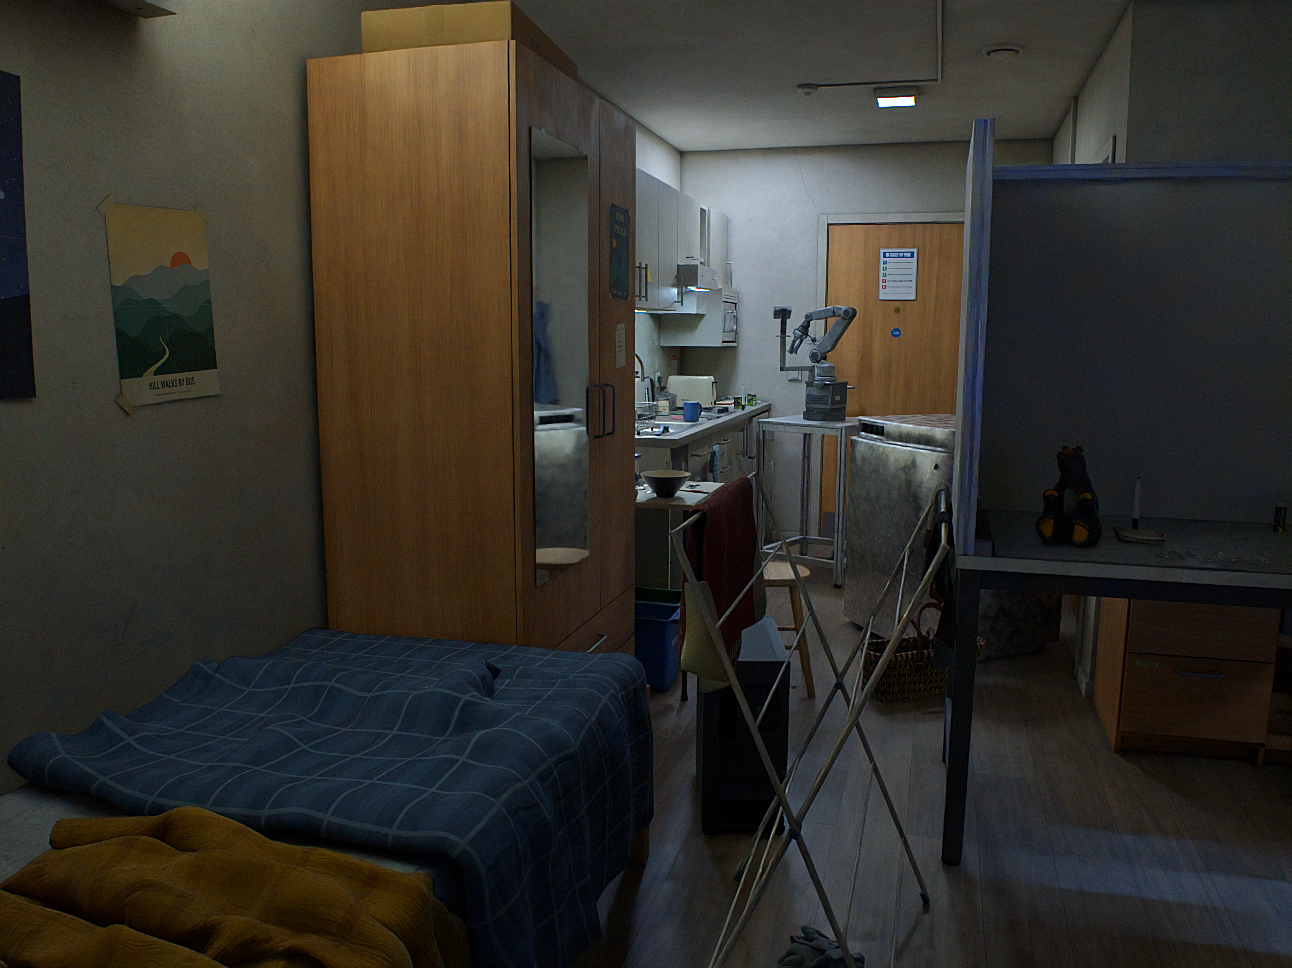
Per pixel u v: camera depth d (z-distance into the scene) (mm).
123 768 1688
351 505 2676
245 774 1657
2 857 1477
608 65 4235
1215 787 2905
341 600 2731
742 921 1660
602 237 3041
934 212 5894
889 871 2463
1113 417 2859
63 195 1857
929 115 5131
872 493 4304
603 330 3093
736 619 1956
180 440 2202
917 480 4023
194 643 2273
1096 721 3430
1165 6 3249
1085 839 2611
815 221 6095
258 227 2420
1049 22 3549
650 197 4579
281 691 2042
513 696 2074
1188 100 3274
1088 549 2415
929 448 3994
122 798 1611
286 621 2608
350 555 2701
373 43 2554
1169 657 3059
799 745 3239
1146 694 3094
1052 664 4040
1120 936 2173
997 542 2496
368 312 2576
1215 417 2782
